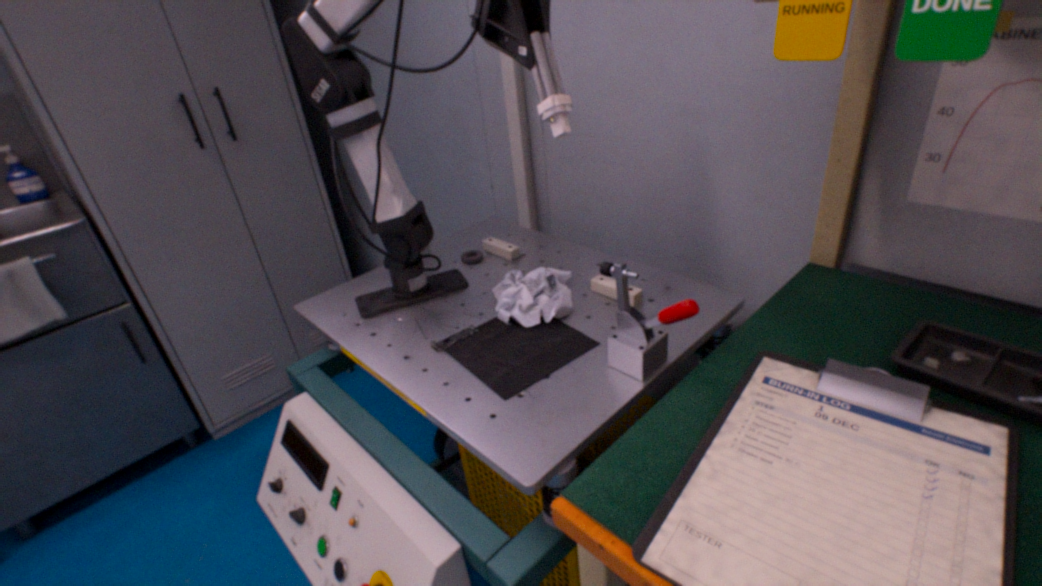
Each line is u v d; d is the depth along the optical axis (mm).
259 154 1670
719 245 970
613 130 1034
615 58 965
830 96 743
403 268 902
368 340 861
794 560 399
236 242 1700
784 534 418
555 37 1042
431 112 1443
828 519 425
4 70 1548
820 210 748
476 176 1416
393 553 696
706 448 502
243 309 1777
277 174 1725
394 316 918
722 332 827
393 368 788
